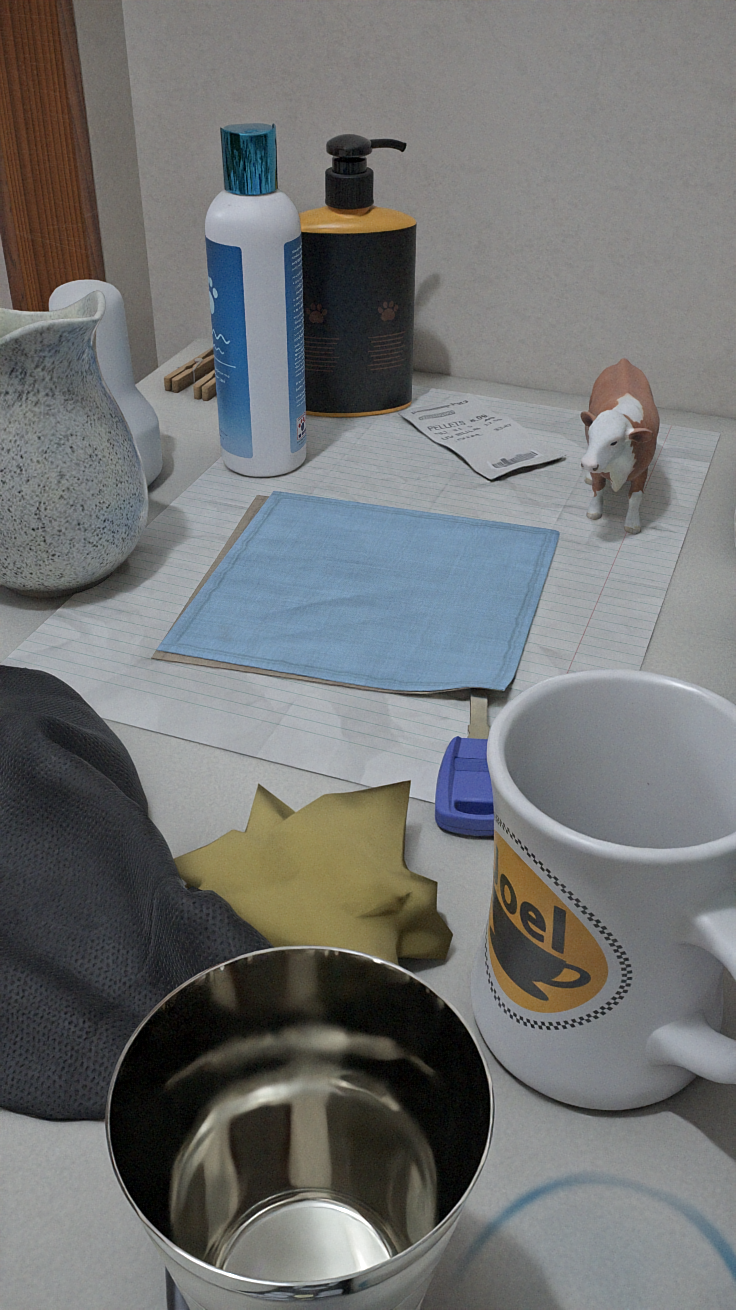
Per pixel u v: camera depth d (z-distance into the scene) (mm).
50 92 816
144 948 438
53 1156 393
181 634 627
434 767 548
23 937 447
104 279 899
